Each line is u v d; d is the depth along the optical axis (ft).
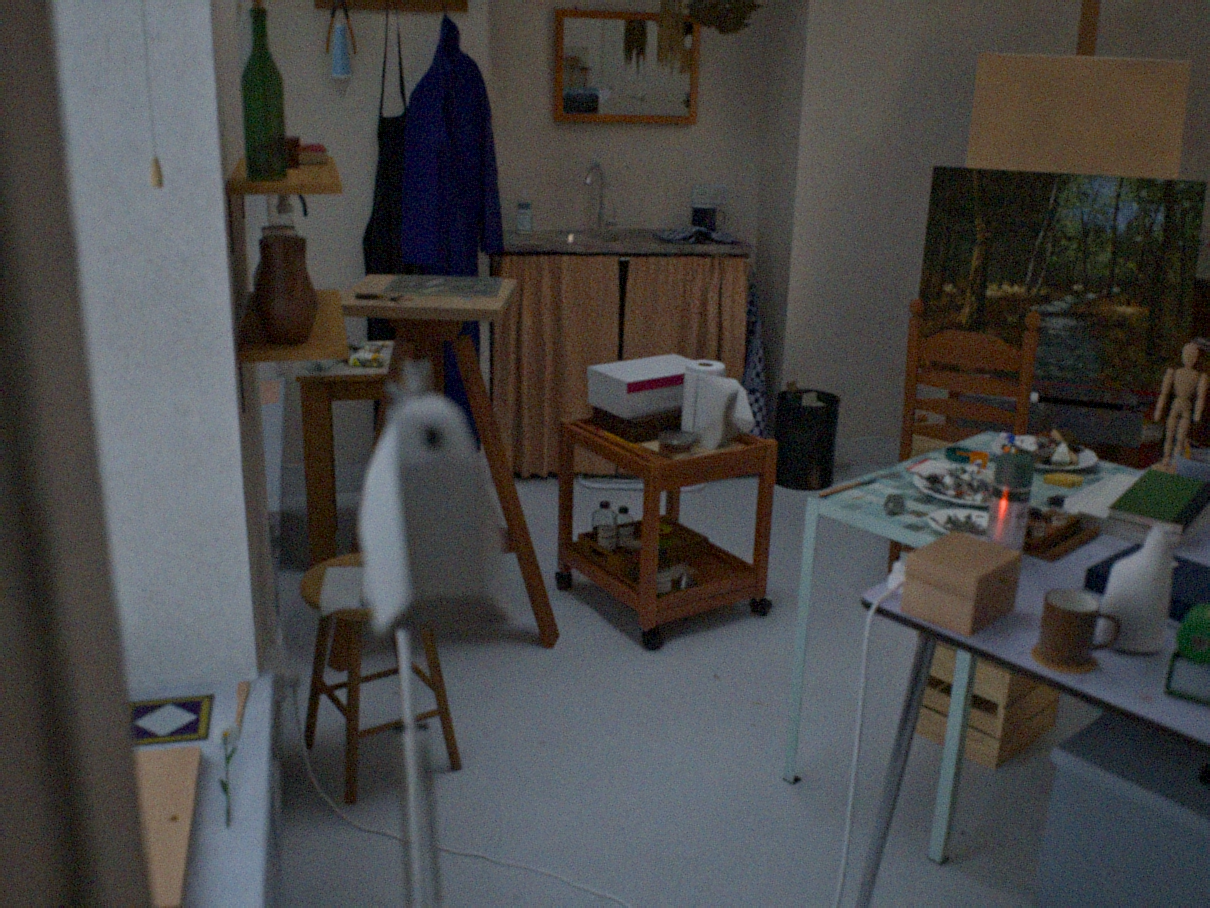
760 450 10.986
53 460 2.031
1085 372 13.549
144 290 6.379
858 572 12.703
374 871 7.820
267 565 9.402
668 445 10.736
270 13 12.771
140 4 5.941
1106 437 12.923
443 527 2.457
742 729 9.637
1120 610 5.780
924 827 8.434
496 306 9.632
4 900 1.575
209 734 6.622
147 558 6.843
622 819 8.444
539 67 14.759
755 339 14.894
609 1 14.711
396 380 10.103
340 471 14.514
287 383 14.074
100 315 6.364
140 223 6.268
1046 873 6.391
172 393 6.586
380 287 10.293
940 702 9.396
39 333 1.973
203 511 6.837
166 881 5.308
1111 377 13.475
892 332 15.685
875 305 15.502
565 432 11.492
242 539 6.945
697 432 10.976
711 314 14.630
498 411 14.760
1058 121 13.546
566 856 8.030
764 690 10.250
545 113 14.954
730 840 8.244
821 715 9.876
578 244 14.278
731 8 14.373
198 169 6.255
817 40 14.215
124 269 6.321
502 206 15.191
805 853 8.125
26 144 1.937
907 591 6.164
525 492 14.776
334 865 7.865
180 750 6.320
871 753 9.341
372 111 13.345
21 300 1.619
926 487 8.240
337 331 7.588
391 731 9.464
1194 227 13.180
